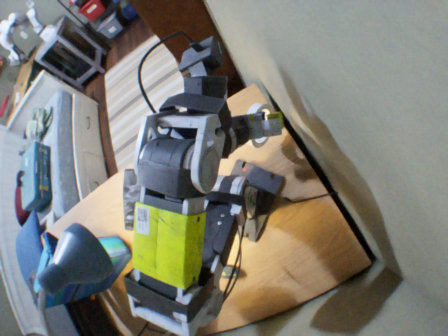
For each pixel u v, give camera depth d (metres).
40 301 0.108
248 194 0.351
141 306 0.145
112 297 0.442
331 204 0.455
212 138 0.194
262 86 0.643
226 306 0.407
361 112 0.171
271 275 0.422
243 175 0.503
